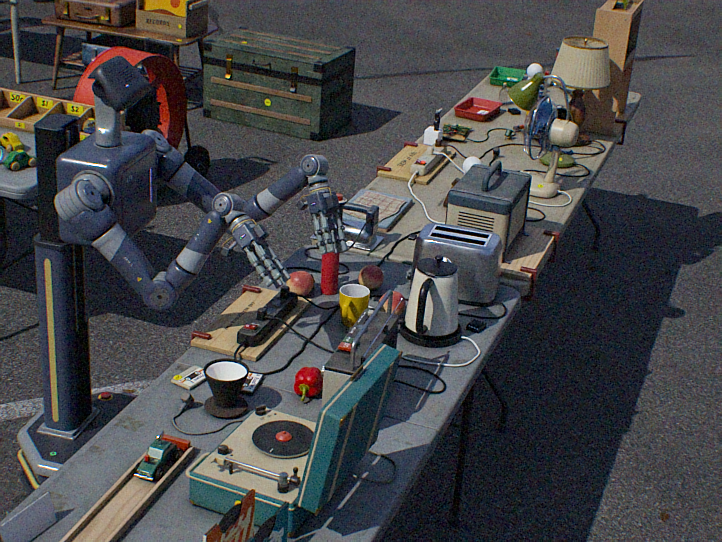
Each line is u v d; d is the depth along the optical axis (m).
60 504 2.692
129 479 2.780
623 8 5.245
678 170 7.170
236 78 7.286
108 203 3.314
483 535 3.892
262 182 6.555
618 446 4.418
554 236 4.212
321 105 7.129
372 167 6.876
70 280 3.571
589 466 4.289
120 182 3.312
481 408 4.595
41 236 3.519
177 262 3.296
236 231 3.195
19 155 4.512
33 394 4.476
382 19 10.065
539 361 4.956
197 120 7.417
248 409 3.098
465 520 3.957
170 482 2.793
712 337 5.251
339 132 7.389
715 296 5.629
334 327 3.530
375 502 2.775
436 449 4.322
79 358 3.723
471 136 5.176
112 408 3.947
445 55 9.167
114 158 3.307
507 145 5.101
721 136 7.815
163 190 6.358
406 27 9.872
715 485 4.233
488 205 3.902
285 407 3.118
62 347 3.645
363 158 7.000
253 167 6.751
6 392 4.476
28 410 4.377
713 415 4.660
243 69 7.238
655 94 8.589
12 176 4.423
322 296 3.707
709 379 4.914
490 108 5.531
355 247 4.053
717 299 5.601
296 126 7.235
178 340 4.916
